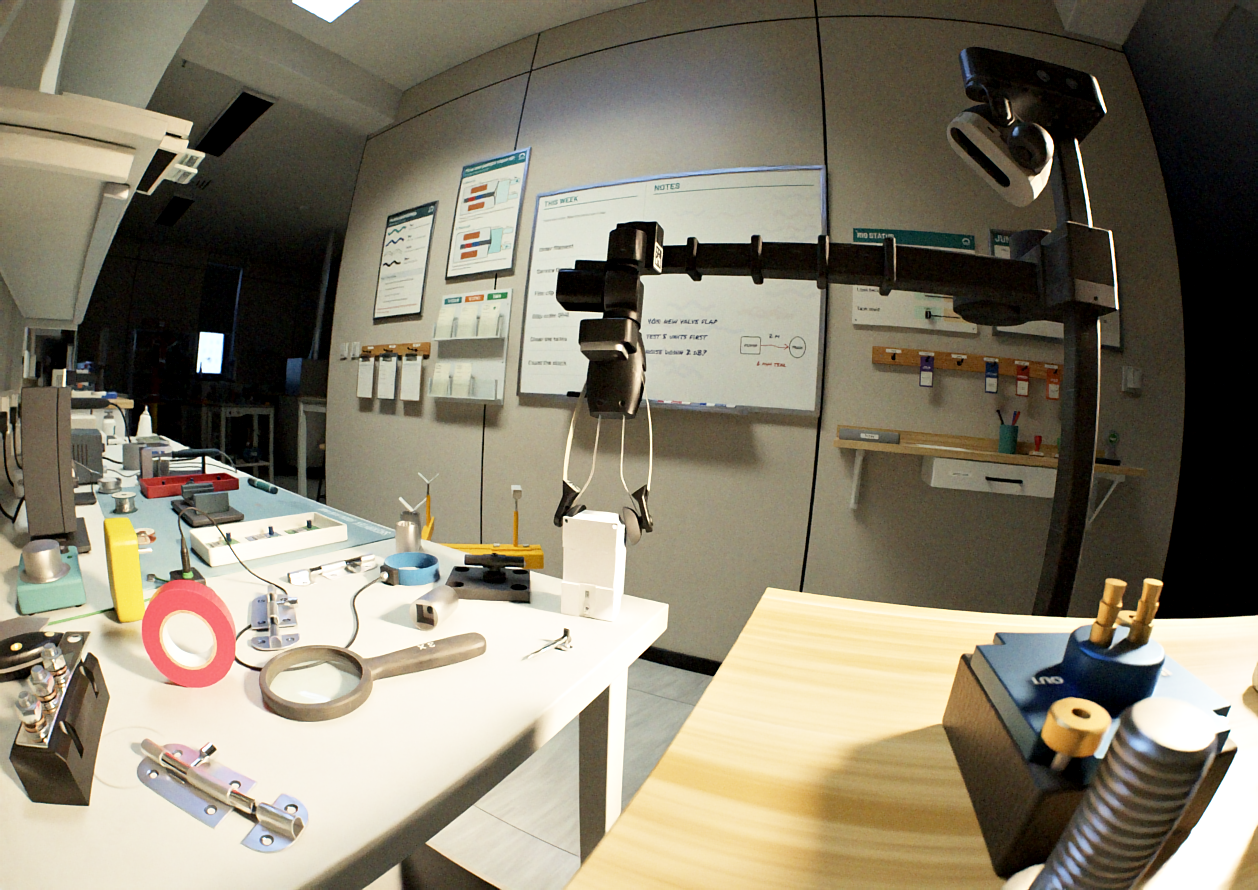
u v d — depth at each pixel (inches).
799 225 61.21
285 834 5.30
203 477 28.81
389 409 92.30
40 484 9.45
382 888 18.35
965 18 48.94
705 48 65.17
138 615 9.58
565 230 74.58
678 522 69.63
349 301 98.16
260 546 18.01
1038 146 12.70
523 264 78.48
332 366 100.98
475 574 20.15
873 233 57.75
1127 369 45.18
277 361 244.23
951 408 55.55
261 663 10.55
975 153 16.73
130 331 149.51
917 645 8.30
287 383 187.16
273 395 242.51
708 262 22.99
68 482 11.04
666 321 68.67
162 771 5.03
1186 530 124.08
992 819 3.29
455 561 22.82
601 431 73.71
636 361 20.90
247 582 15.39
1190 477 132.66
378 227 94.23
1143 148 40.34
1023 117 16.20
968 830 3.51
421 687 11.77
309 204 155.00
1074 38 41.81
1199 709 2.52
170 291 168.92
